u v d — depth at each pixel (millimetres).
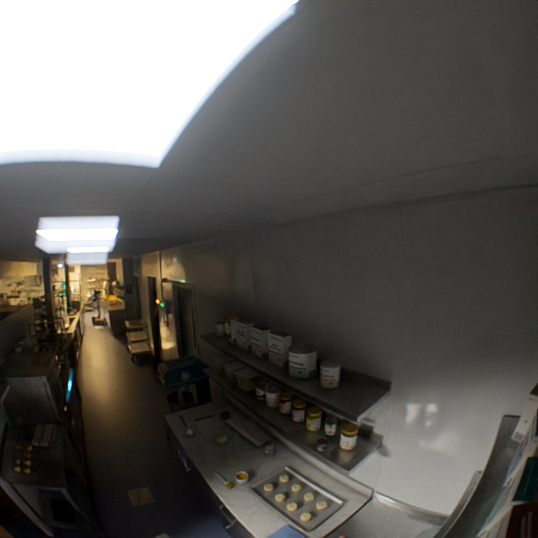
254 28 187
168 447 2615
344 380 1213
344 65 240
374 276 1143
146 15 144
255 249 1941
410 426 944
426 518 668
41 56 133
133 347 5940
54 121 278
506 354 627
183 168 586
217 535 1320
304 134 438
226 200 960
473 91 221
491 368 674
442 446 785
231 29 186
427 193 831
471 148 407
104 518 1184
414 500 808
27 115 230
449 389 816
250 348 1787
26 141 298
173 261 3738
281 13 162
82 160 444
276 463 1484
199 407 2279
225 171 633
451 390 808
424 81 240
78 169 486
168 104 317
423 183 711
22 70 133
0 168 342
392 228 1053
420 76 231
